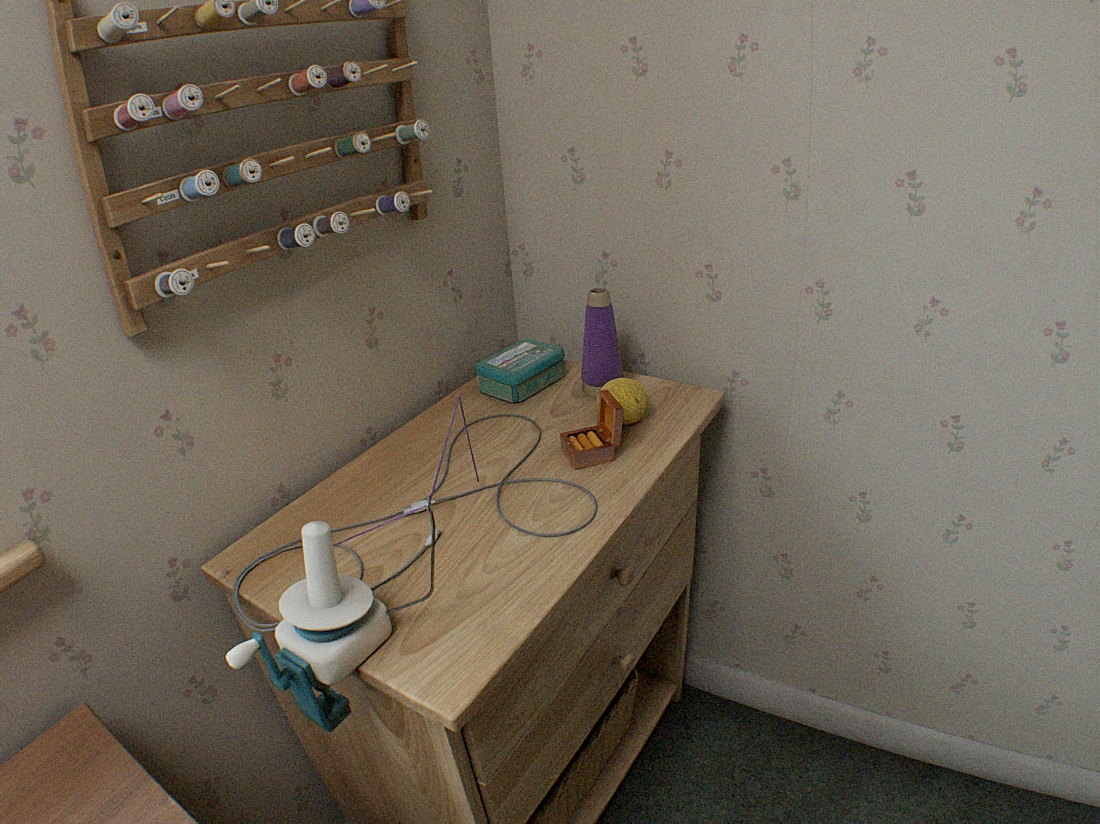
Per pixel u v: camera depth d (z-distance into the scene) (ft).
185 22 1.926
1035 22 2.105
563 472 2.977
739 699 4.680
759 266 3.270
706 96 3.012
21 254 1.753
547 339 4.197
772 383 3.518
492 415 3.450
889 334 3.057
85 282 1.968
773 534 3.942
